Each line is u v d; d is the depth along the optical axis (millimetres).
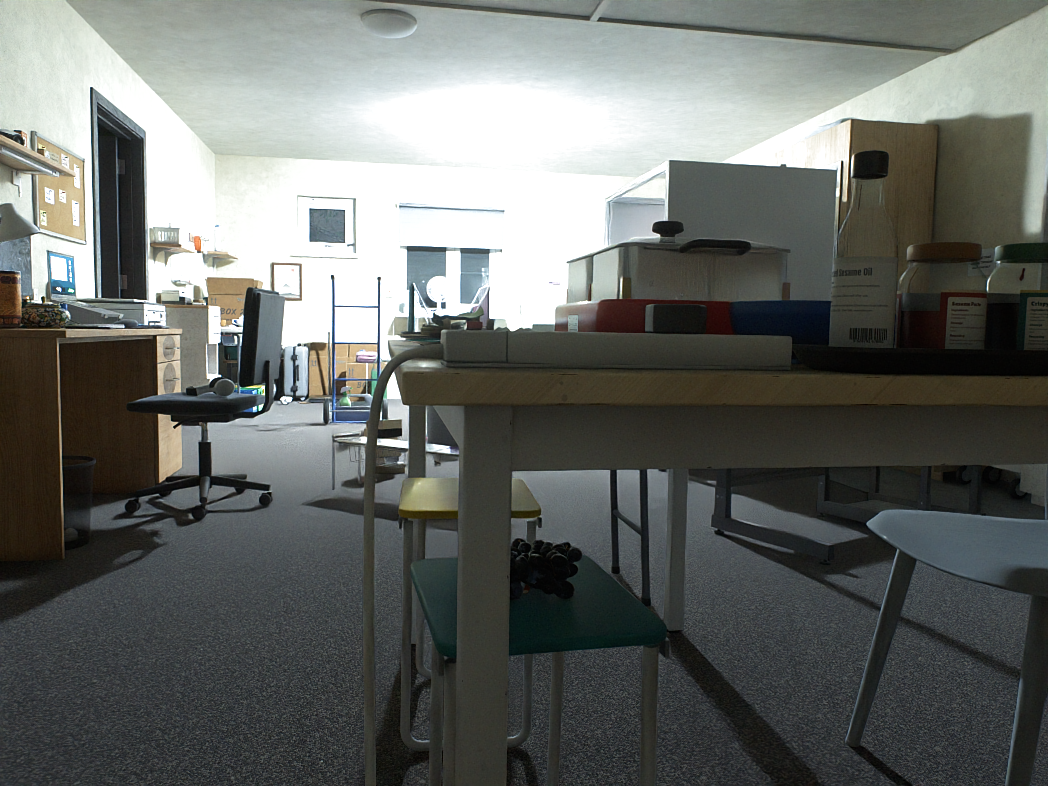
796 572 2593
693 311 678
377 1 4138
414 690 1701
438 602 945
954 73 4735
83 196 4491
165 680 1726
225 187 8104
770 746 1498
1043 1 4037
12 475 2534
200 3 4262
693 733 1541
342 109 6303
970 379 655
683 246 1009
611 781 1372
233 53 5042
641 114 6285
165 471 3732
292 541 2850
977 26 4378
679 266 1031
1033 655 1115
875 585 2473
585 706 1643
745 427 688
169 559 2606
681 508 2021
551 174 8682
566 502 3577
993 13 4198
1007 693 1740
